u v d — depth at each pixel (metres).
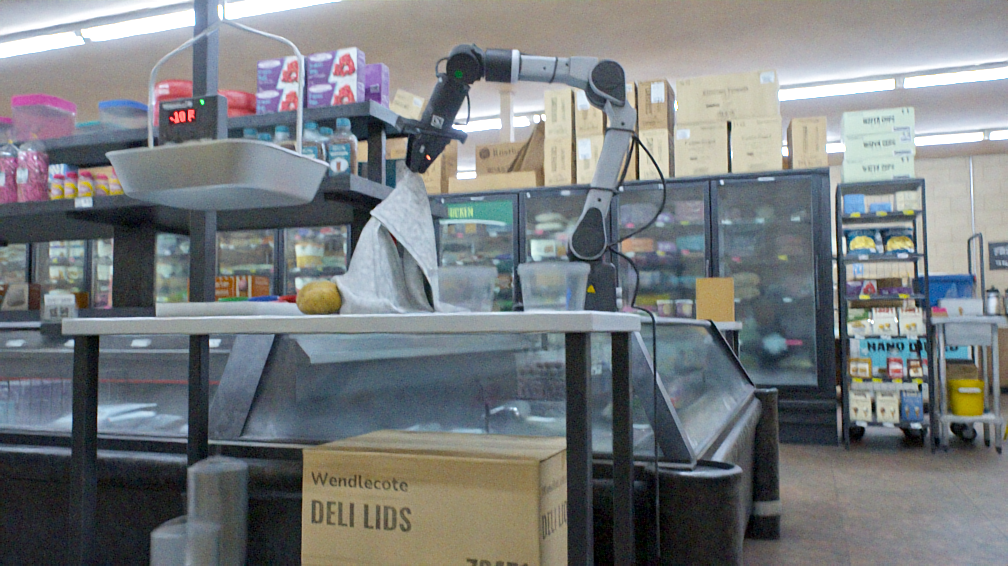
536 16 6.115
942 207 11.301
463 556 1.239
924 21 6.268
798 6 5.959
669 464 1.518
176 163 1.433
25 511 2.068
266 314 1.491
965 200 11.208
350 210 3.021
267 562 1.816
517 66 1.413
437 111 1.456
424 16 6.101
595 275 1.388
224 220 3.269
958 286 6.121
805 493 4.211
